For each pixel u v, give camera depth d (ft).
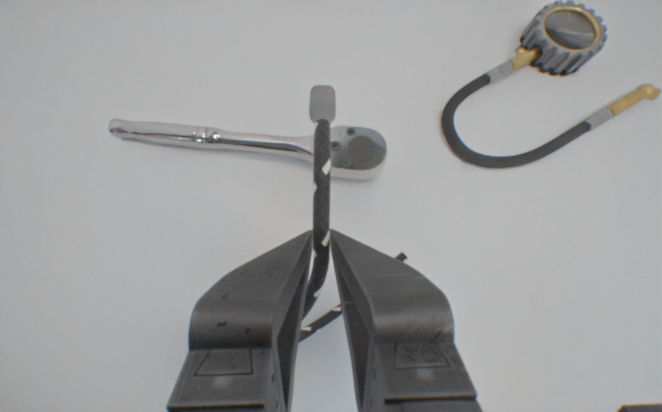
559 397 0.756
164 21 1.067
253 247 0.845
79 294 0.798
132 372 0.749
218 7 1.092
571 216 0.895
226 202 0.881
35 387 0.734
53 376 0.742
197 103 0.974
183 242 0.844
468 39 1.078
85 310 0.787
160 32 1.053
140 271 0.819
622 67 1.059
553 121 0.988
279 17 1.085
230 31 1.062
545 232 0.879
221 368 0.213
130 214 0.864
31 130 0.932
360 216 0.879
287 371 0.317
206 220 0.864
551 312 0.815
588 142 0.969
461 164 0.935
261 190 0.894
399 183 0.912
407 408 0.193
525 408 0.747
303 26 1.076
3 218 0.851
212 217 0.867
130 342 0.768
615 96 1.023
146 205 0.872
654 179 0.937
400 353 0.223
